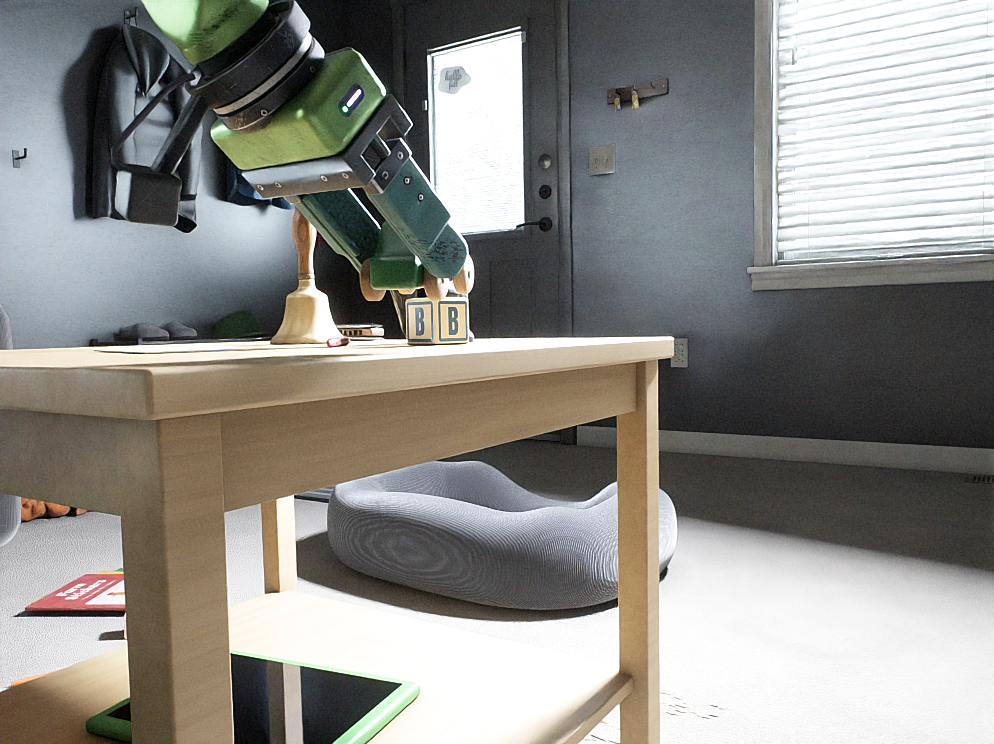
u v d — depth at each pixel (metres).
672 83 3.148
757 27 2.947
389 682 0.817
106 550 1.920
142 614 0.371
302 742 0.702
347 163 0.396
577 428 3.464
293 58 0.387
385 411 0.500
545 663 0.892
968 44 2.674
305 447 0.444
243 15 0.373
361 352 0.514
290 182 0.437
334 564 1.770
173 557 0.362
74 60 2.902
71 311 2.912
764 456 3.037
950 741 0.979
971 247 2.707
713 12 3.043
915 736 0.993
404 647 0.945
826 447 2.914
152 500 0.361
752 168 3.003
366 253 0.502
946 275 2.672
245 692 0.801
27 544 1.989
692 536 1.946
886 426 2.812
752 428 3.067
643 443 0.830
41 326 2.823
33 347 2.802
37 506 2.220
